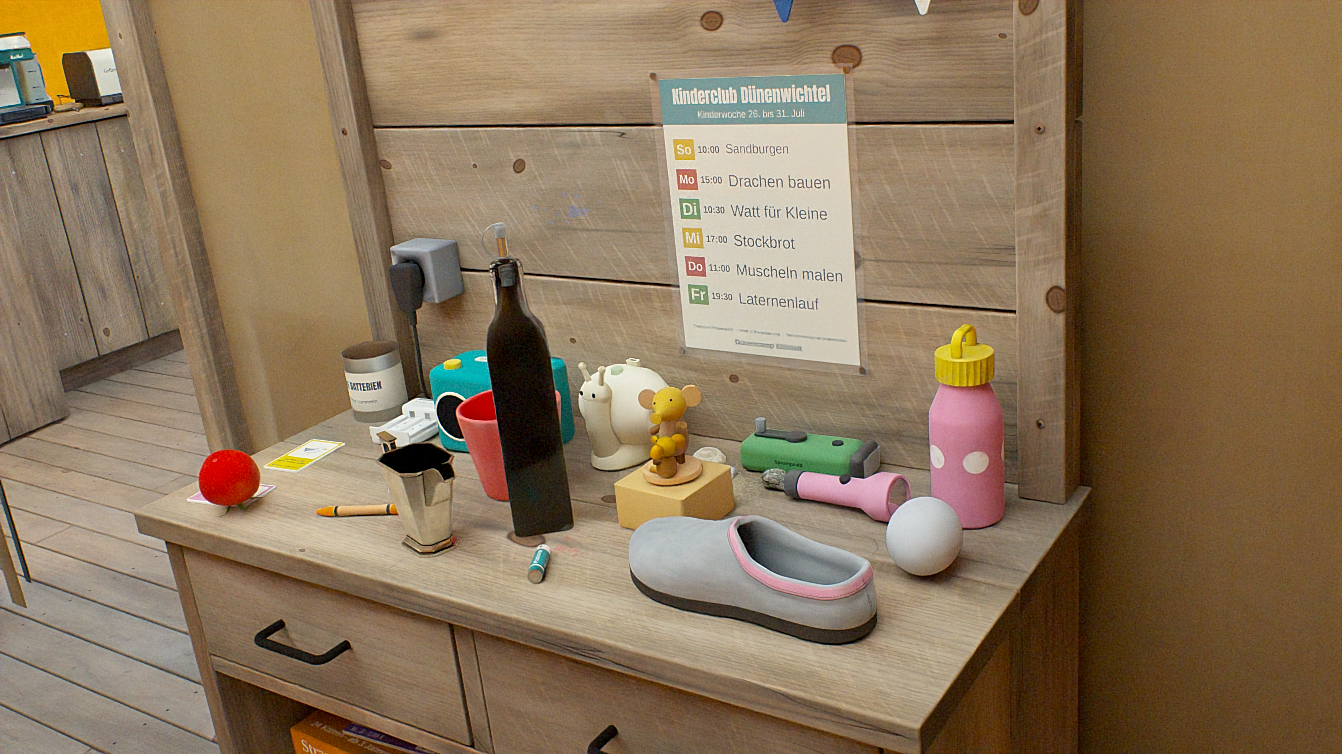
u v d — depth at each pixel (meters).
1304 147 1.037
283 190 1.788
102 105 4.260
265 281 1.868
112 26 1.830
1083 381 1.230
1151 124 1.113
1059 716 1.222
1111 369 1.212
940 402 1.116
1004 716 1.071
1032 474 1.167
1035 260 1.096
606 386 1.316
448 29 1.416
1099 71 1.123
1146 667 1.292
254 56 1.731
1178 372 1.170
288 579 1.284
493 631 1.095
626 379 1.327
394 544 1.228
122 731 2.265
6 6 4.426
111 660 2.510
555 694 1.108
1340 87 1.007
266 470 1.448
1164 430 1.198
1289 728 1.211
